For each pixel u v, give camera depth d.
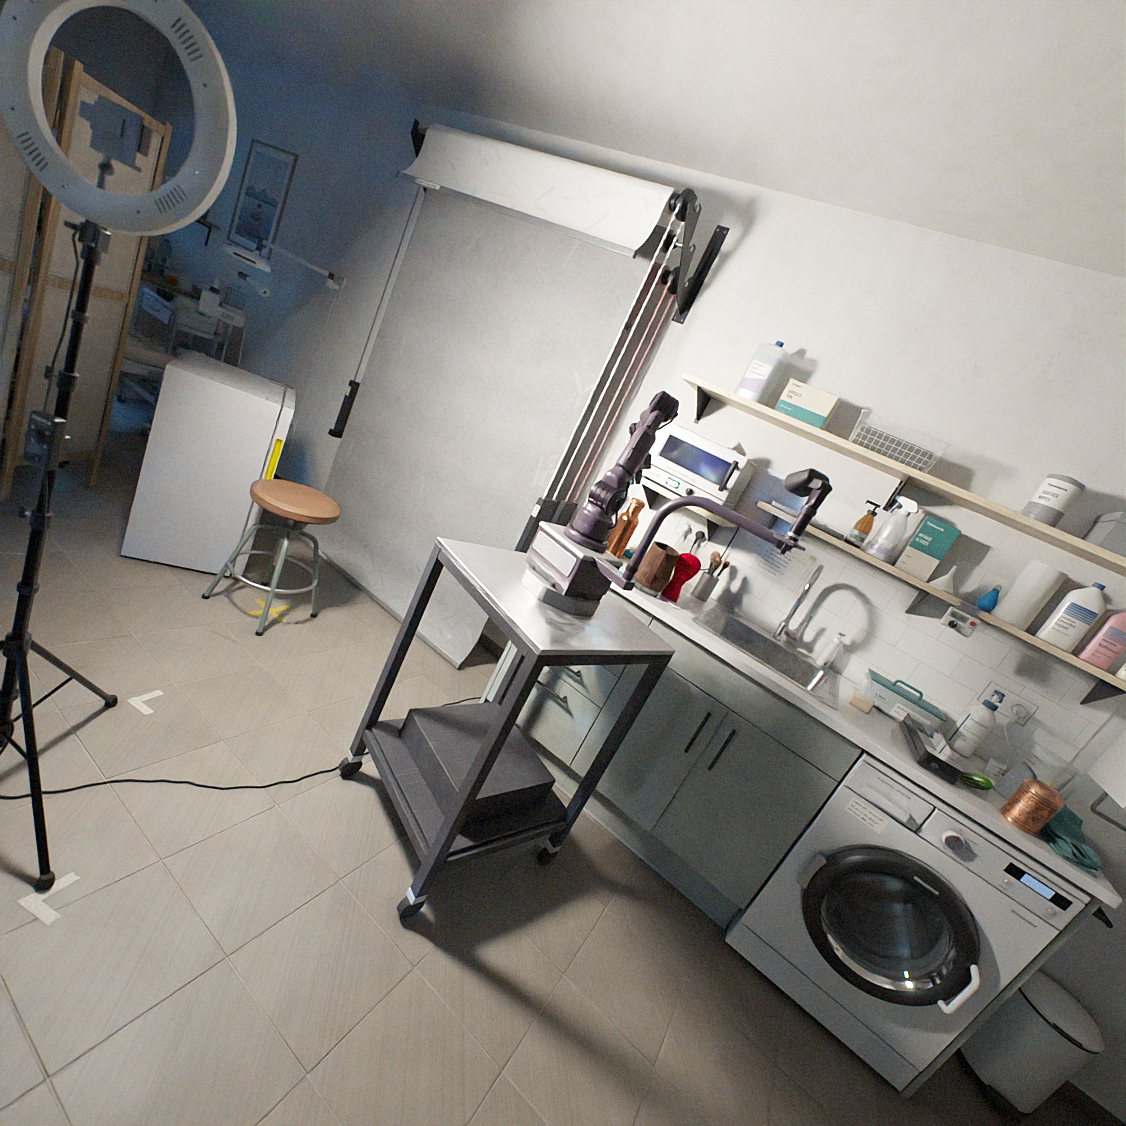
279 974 1.187
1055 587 1.723
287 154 3.545
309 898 1.361
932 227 1.933
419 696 2.309
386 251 3.186
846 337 2.088
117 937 1.121
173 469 2.194
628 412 2.518
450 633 2.713
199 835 1.382
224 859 1.356
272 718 1.840
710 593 2.227
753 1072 1.457
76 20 3.752
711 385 2.111
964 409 1.923
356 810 1.657
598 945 1.602
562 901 1.687
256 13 2.931
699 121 1.986
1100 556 1.598
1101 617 1.770
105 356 2.418
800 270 2.155
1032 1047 1.664
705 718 1.774
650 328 2.454
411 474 2.820
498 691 2.042
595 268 2.292
